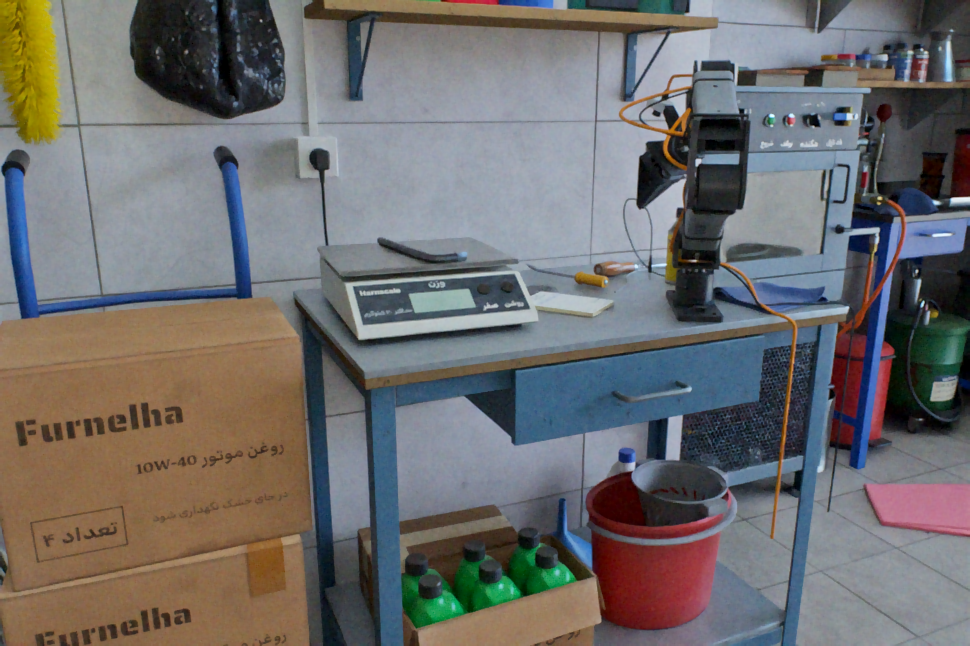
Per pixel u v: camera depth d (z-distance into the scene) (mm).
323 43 1432
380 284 1229
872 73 2633
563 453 1883
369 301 1200
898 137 3021
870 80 2637
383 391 1096
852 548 2217
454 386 1144
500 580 1356
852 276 3109
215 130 1395
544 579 1382
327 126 1471
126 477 1037
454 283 1263
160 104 1350
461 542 1606
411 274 1289
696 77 1224
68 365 973
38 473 991
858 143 2747
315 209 1501
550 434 1214
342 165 1500
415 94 1523
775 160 2109
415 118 1535
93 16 1279
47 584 1032
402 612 1311
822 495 2516
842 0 2621
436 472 1755
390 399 1104
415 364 1092
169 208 1396
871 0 2801
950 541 2252
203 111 1323
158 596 1084
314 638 1735
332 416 1622
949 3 2807
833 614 1930
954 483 2597
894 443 2902
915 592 2017
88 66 1293
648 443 1961
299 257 1511
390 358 1116
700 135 1099
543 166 1671
